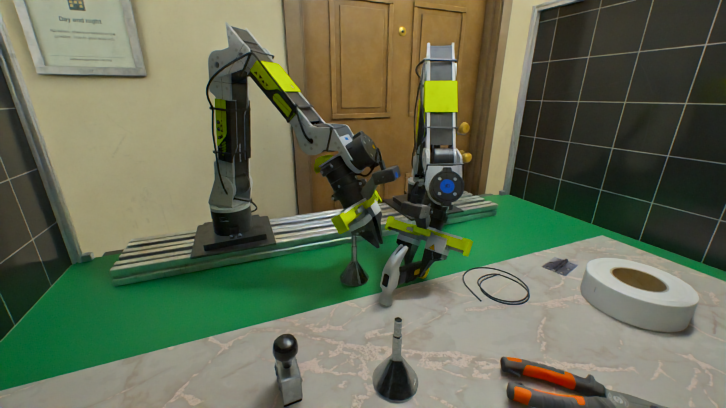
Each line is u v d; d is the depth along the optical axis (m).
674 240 0.761
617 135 0.846
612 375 0.431
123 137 0.983
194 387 0.416
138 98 0.968
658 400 0.396
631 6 0.782
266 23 1.043
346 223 0.538
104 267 0.713
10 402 0.397
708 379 0.424
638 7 0.769
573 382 0.400
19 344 0.493
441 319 0.539
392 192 1.553
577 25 0.906
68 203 0.979
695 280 0.649
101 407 0.390
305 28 1.164
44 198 0.659
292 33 1.073
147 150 1.020
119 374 0.436
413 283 0.648
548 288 0.624
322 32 1.192
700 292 0.610
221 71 0.602
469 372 0.437
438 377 0.429
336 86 1.277
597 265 0.606
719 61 0.655
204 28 0.980
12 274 0.543
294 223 0.852
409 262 0.643
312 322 0.534
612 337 0.498
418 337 0.500
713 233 0.696
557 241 0.829
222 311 0.566
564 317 0.543
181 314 0.559
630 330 0.513
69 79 0.891
